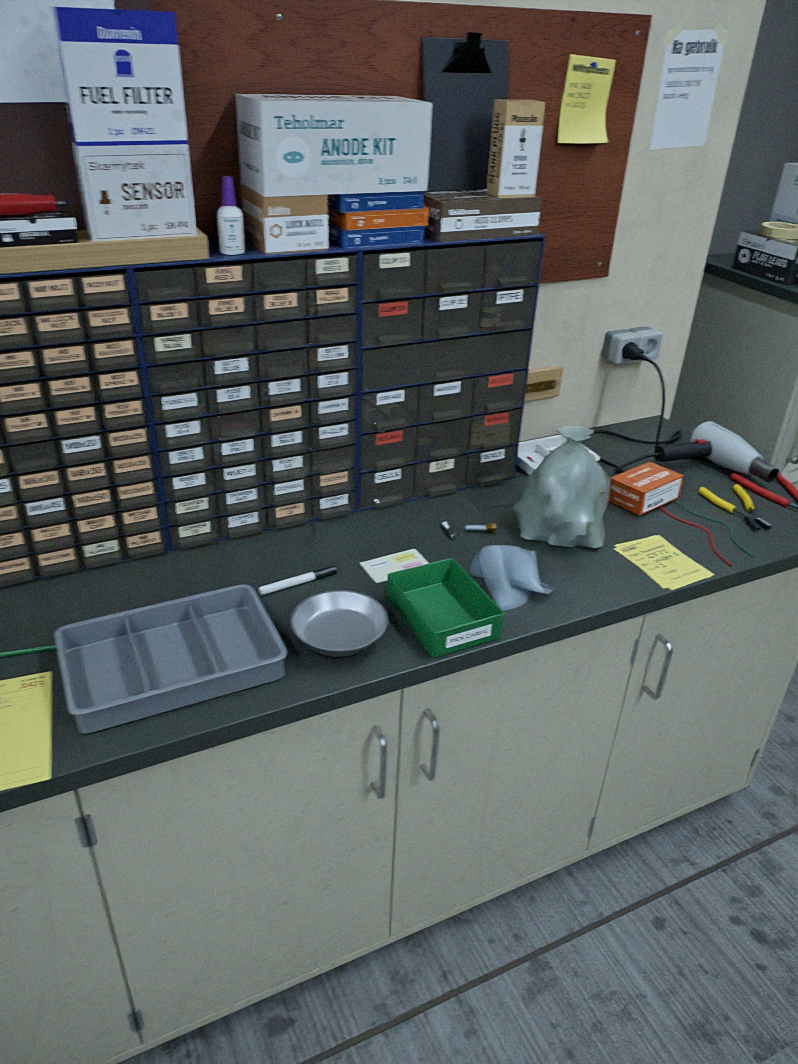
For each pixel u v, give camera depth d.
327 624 1.272
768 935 1.757
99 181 1.132
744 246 2.326
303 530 1.535
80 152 1.104
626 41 1.518
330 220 1.374
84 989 1.295
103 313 1.208
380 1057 1.521
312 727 1.224
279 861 1.350
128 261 1.193
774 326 2.280
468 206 1.389
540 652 1.378
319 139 1.230
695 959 1.705
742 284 2.336
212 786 1.193
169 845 1.216
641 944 1.729
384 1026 1.574
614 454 1.862
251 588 1.297
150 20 1.066
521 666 1.374
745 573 1.479
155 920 1.287
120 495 1.365
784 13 2.963
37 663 1.195
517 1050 1.540
